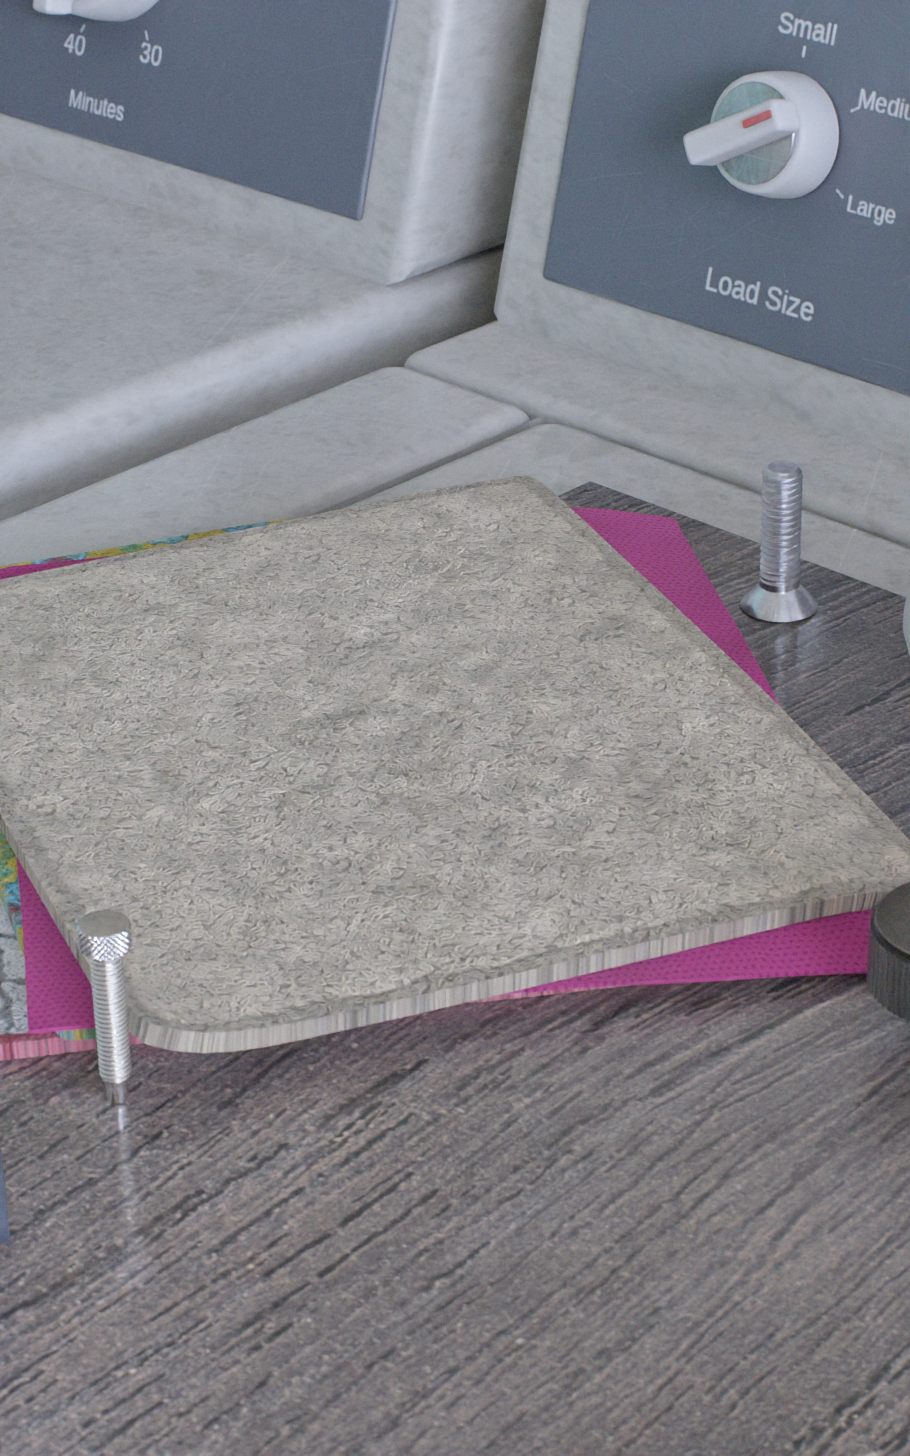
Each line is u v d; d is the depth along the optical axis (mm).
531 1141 592
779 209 882
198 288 988
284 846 662
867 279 864
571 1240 565
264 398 955
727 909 638
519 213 947
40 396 916
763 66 880
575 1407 525
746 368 897
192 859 659
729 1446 516
